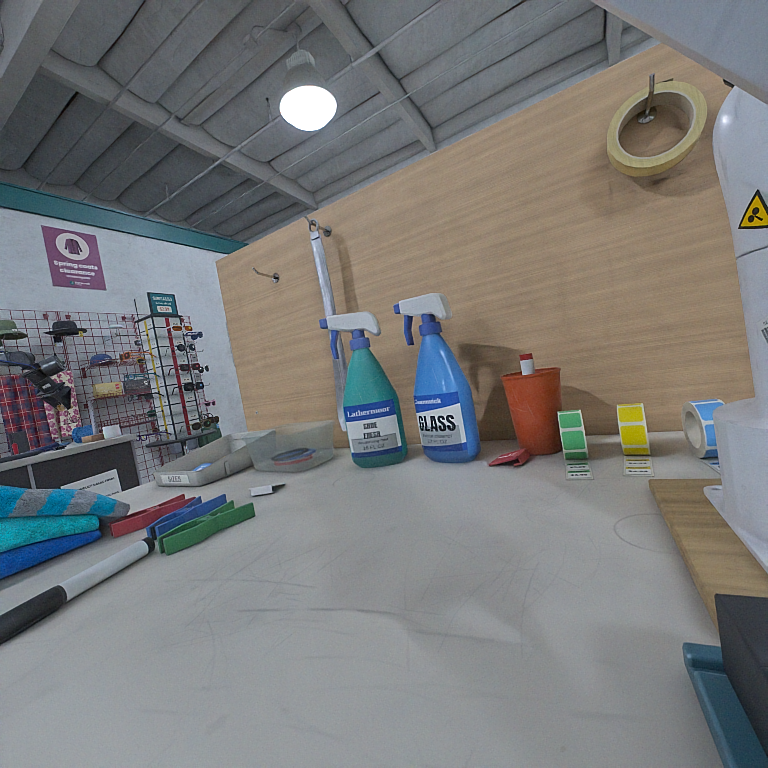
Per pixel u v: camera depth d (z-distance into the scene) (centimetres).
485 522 32.1
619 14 5.3
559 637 18.3
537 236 53.7
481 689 16.2
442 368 50.6
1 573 37.4
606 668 16.1
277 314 81.9
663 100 43.5
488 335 59.0
